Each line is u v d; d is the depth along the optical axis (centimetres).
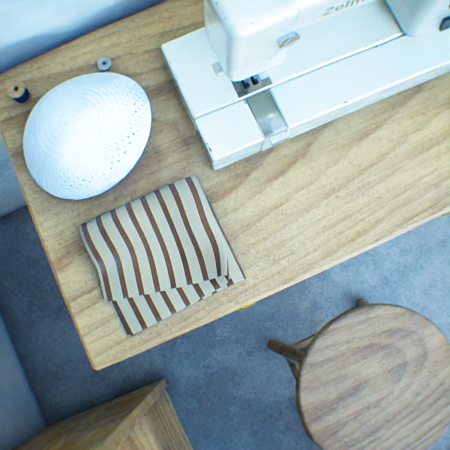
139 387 153.4
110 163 79.3
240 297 82.6
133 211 80.8
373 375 109.6
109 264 80.4
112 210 82.5
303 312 156.6
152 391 126.2
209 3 60.6
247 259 83.4
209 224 81.2
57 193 82.0
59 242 83.6
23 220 159.7
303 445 151.3
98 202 84.5
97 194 84.2
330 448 107.3
